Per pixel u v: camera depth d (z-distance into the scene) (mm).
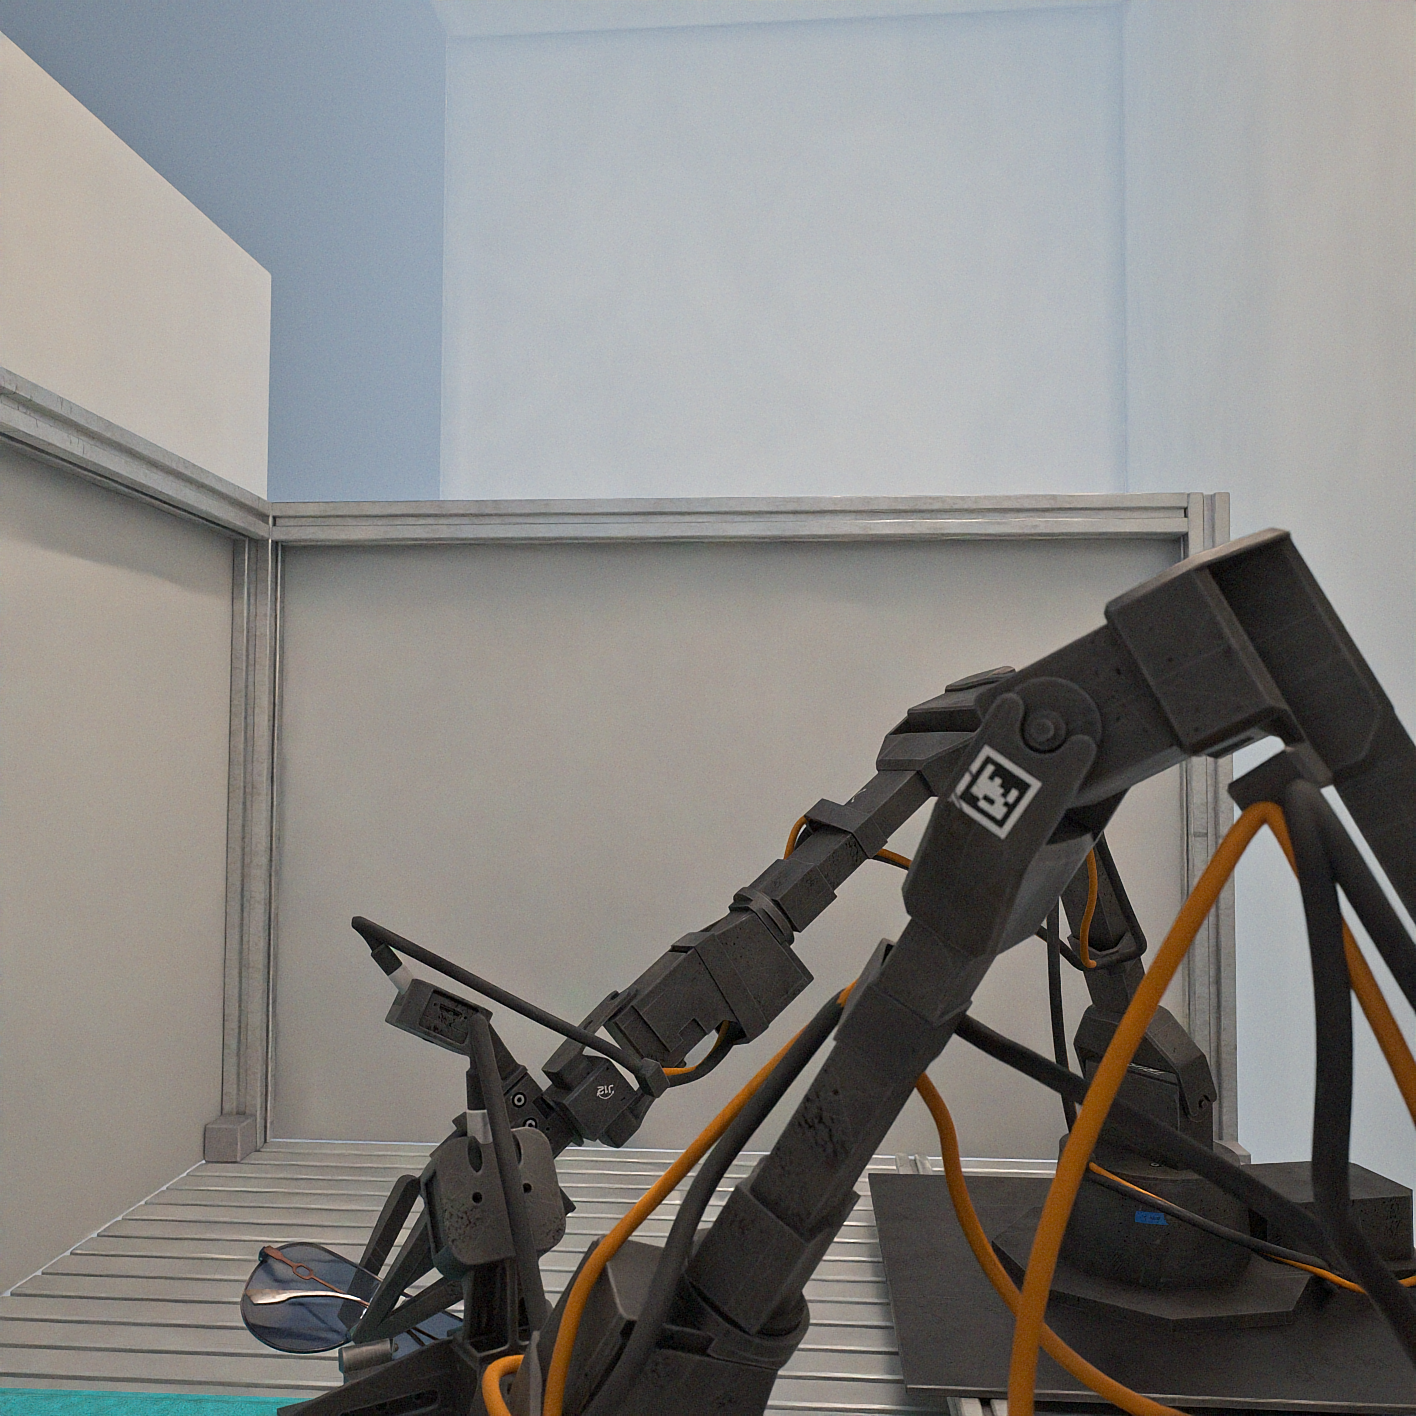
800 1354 837
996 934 322
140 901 1119
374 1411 487
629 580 1310
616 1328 355
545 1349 383
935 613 1286
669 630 1305
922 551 1290
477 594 1321
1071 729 303
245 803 1298
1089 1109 272
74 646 1015
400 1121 1303
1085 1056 940
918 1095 1266
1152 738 297
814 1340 858
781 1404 775
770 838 1288
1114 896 870
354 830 1320
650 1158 1253
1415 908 292
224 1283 947
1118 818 1264
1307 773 278
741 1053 1281
